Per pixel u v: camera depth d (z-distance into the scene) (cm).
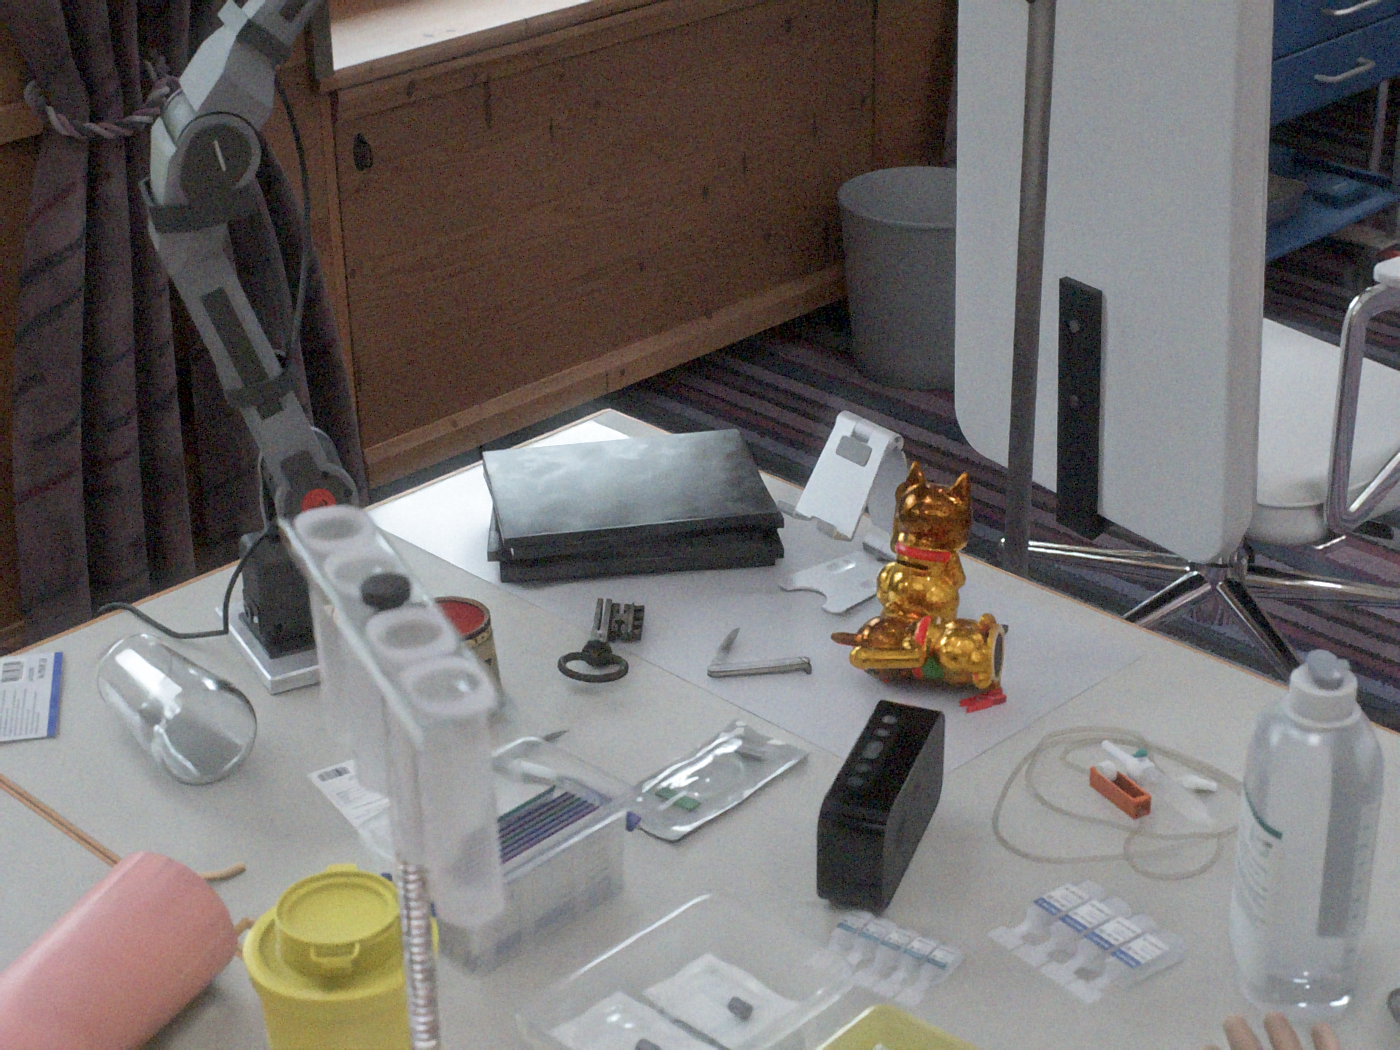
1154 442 292.7
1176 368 285.3
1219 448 283.8
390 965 139.0
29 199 319.6
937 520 194.6
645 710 188.5
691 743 184.2
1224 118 266.3
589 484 212.6
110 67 304.6
